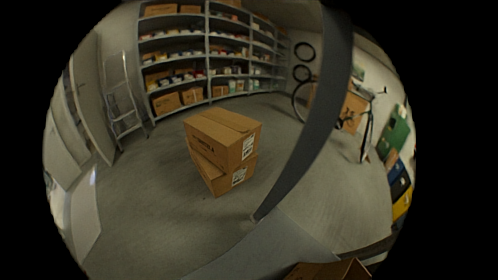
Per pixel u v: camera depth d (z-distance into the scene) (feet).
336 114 0.294
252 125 1.609
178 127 4.121
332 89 0.255
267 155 2.976
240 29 3.903
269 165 2.717
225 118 1.775
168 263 1.064
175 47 3.516
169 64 4.049
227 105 5.788
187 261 1.170
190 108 5.648
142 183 2.227
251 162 2.016
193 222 1.725
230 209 1.941
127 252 0.918
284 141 3.459
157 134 3.829
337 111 0.284
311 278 0.298
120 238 1.079
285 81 9.404
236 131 1.480
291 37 5.532
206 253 1.323
